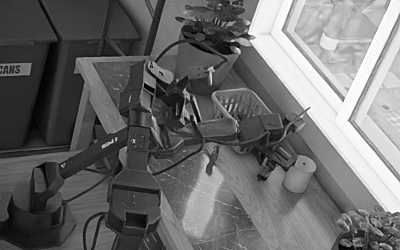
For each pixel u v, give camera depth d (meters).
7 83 3.003
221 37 2.253
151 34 2.568
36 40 2.904
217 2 2.247
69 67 3.076
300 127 2.045
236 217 1.999
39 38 2.911
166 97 1.678
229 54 2.366
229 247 1.907
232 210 2.016
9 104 3.080
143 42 3.199
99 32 3.057
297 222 2.050
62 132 3.308
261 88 2.461
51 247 1.930
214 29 2.229
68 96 3.180
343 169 2.126
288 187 2.136
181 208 1.970
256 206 2.056
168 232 1.897
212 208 2.002
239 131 1.913
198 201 2.008
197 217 1.960
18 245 1.901
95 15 3.149
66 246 1.949
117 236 1.635
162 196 1.988
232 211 2.013
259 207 2.056
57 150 3.329
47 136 3.310
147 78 1.617
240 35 2.356
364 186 2.054
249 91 2.322
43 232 1.941
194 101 1.738
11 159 2.141
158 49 3.076
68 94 3.173
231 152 2.210
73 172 1.884
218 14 2.256
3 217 1.895
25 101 3.104
